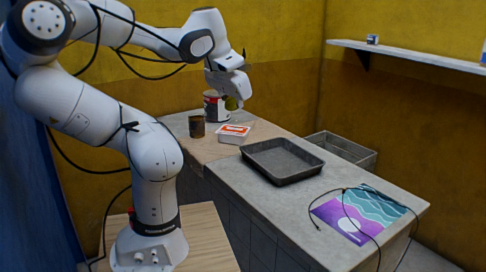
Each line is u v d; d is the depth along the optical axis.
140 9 1.471
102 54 1.443
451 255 1.741
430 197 1.812
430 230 1.848
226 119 1.649
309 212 0.937
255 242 1.083
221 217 1.290
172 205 0.726
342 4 2.060
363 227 0.870
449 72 1.553
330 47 2.257
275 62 2.107
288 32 2.080
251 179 1.127
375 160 2.075
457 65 1.312
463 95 1.514
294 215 0.932
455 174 1.642
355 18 2.002
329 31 2.225
